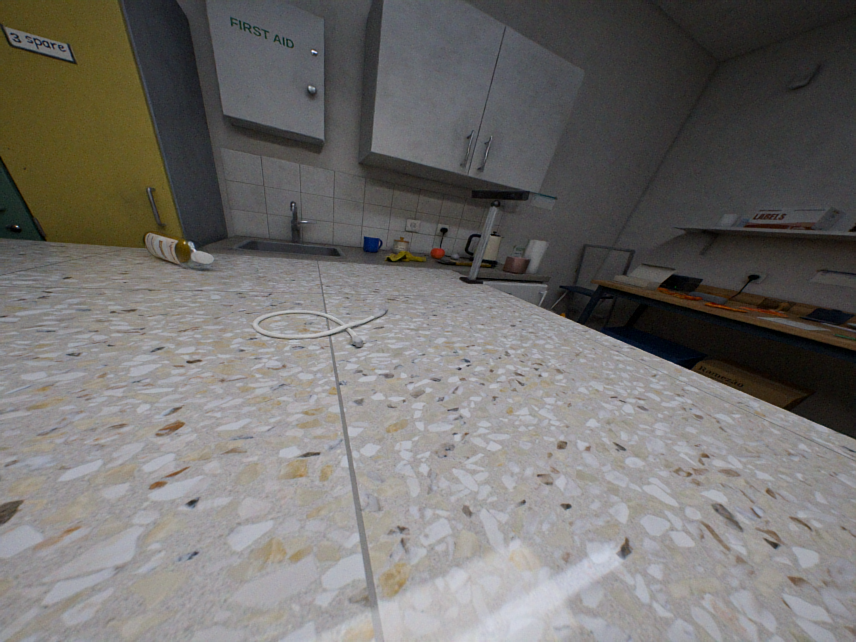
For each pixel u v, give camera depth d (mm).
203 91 967
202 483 145
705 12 1362
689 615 119
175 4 784
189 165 849
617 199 2008
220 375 235
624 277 1652
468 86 1012
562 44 1302
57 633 91
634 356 420
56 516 122
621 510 164
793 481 207
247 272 590
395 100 955
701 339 1783
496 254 1558
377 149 1018
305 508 140
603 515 159
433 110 1014
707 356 1758
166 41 727
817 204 1364
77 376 210
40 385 196
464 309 545
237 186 1146
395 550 128
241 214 1207
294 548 123
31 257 482
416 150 1069
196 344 279
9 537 113
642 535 151
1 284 354
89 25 549
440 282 786
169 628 95
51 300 330
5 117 574
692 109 1796
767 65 1501
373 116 964
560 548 138
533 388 287
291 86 950
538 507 158
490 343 391
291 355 283
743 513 174
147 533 121
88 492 133
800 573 143
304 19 875
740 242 1611
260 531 128
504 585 121
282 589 109
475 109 1064
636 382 334
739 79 1599
